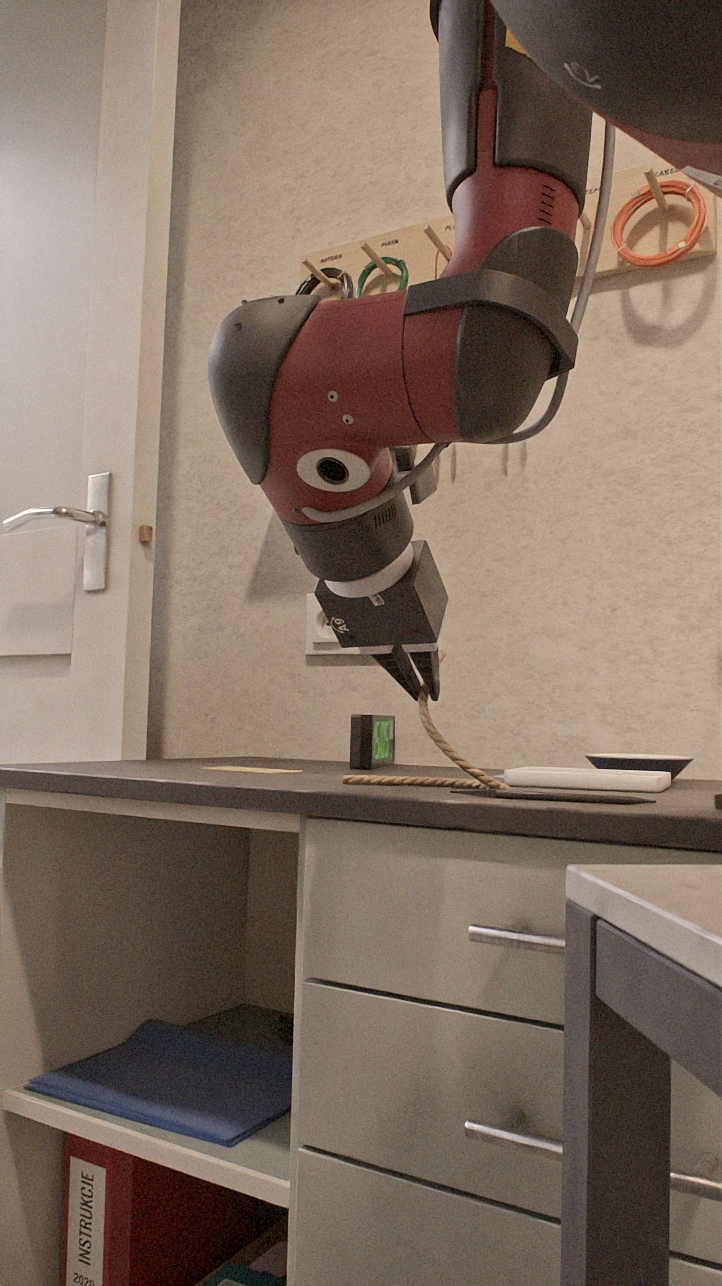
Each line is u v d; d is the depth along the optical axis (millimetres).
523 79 496
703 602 1066
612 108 301
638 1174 427
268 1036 1176
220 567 1423
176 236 1525
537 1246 655
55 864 1048
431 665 741
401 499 642
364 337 522
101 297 1293
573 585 1144
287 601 1356
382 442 555
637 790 825
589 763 1117
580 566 1142
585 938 440
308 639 1320
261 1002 1300
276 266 1415
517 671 1172
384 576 660
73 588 1278
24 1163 1002
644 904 376
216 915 1270
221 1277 1001
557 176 505
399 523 641
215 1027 1204
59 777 917
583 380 1158
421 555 681
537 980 671
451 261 513
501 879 691
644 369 1121
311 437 560
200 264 1493
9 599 1357
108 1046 1105
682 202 1097
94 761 1116
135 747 1217
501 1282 666
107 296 1286
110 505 1248
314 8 1419
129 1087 989
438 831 719
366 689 1278
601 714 1115
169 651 1461
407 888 729
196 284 1494
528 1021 679
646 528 1105
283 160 1425
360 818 746
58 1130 1041
